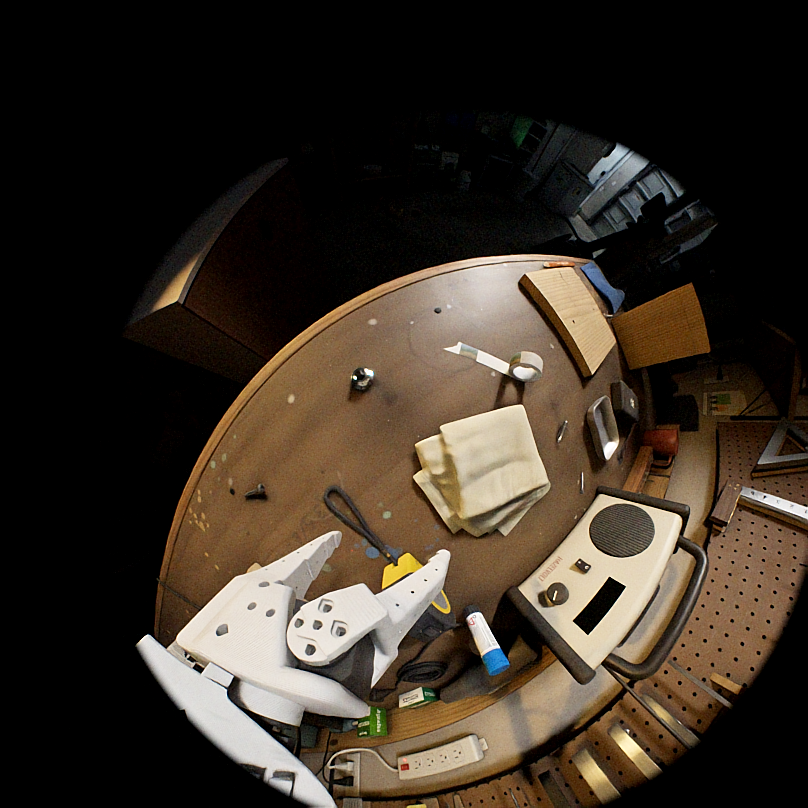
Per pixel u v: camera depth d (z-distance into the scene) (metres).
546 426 0.191
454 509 0.162
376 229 0.608
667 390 0.314
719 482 0.138
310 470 0.122
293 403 0.108
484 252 0.923
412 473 0.151
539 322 0.171
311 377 0.110
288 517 0.118
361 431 0.133
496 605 0.211
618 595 0.111
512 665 0.180
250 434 0.096
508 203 0.820
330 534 0.092
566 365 0.193
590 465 0.232
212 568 0.079
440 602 0.131
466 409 0.158
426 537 0.163
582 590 0.144
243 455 0.095
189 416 0.388
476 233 0.852
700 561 0.071
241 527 0.098
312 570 0.067
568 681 0.151
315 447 0.121
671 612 0.119
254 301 0.217
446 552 0.100
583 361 0.188
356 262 0.663
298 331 0.511
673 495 0.250
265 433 0.102
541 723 0.106
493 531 0.186
